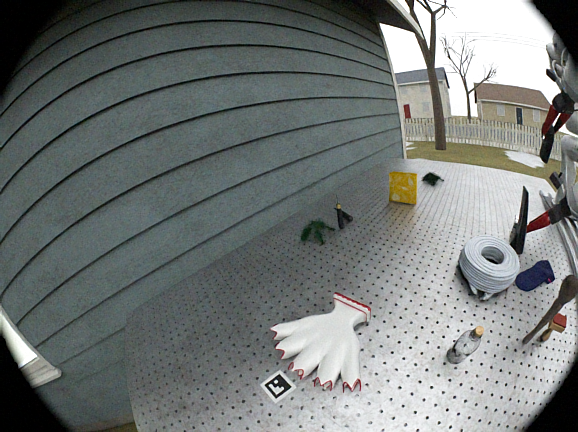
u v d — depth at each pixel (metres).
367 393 0.190
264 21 0.615
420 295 0.327
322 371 0.221
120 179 0.459
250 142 0.772
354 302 0.315
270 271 0.534
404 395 0.164
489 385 0.092
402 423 0.121
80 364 0.269
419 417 0.117
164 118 0.514
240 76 0.659
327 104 1.015
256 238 0.729
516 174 0.600
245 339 0.339
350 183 1.038
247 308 0.421
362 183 0.996
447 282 0.324
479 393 0.093
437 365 0.184
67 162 0.297
